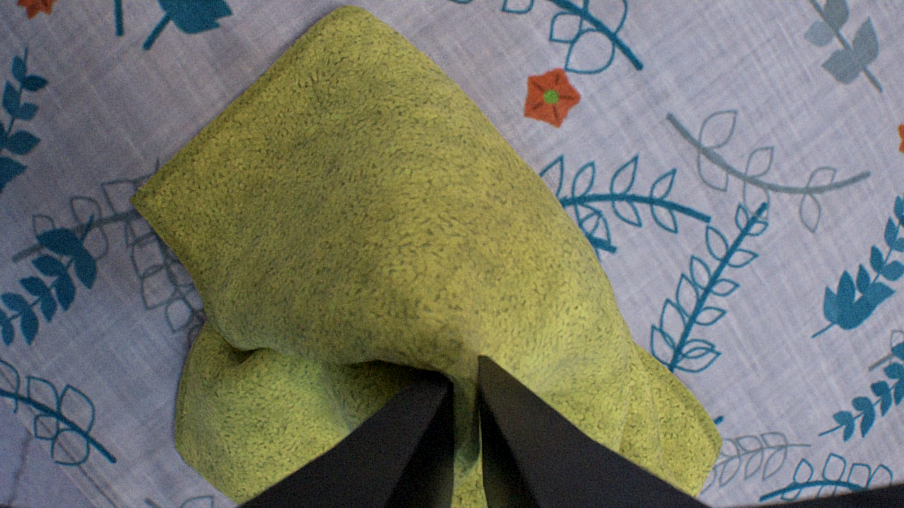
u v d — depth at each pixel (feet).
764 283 0.609
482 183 0.423
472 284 0.374
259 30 0.539
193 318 0.572
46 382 0.571
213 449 0.537
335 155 0.476
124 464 0.589
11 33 0.520
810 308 0.618
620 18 0.560
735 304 0.610
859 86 0.587
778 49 0.575
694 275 0.602
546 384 0.487
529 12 0.554
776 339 0.619
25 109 0.532
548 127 0.571
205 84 0.543
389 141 0.444
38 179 0.542
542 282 0.419
